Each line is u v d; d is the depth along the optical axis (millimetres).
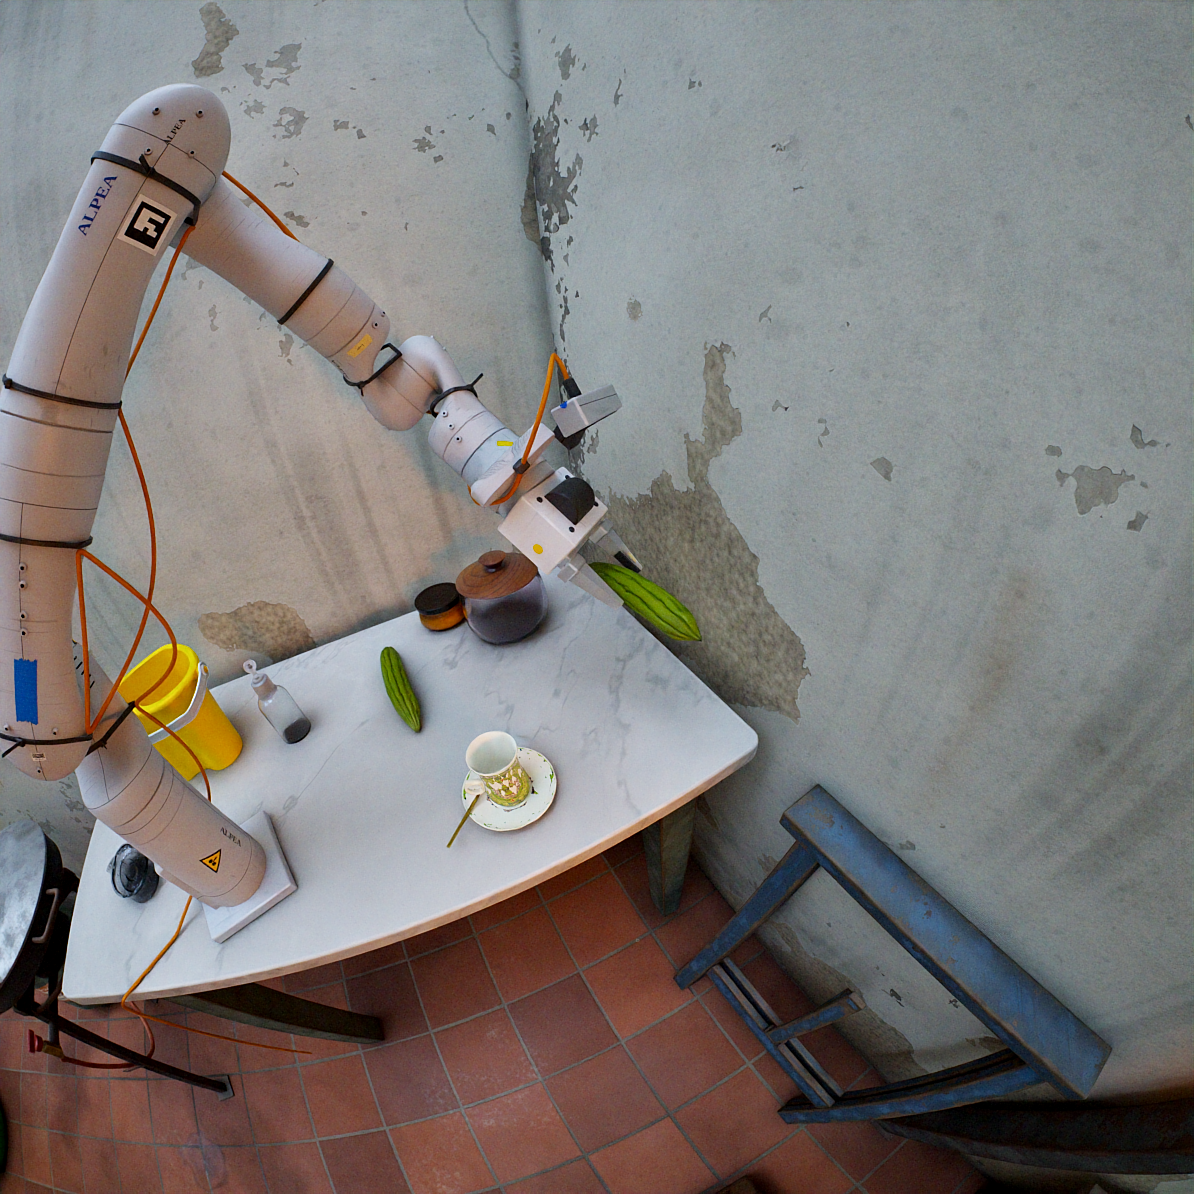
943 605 266
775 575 428
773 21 149
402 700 525
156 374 387
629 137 336
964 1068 204
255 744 491
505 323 641
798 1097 445
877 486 289
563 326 641
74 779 462
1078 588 170
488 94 421
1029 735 215
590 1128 441
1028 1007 169
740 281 322
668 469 535
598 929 852
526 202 552
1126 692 146
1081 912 162
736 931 536
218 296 395
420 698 569
